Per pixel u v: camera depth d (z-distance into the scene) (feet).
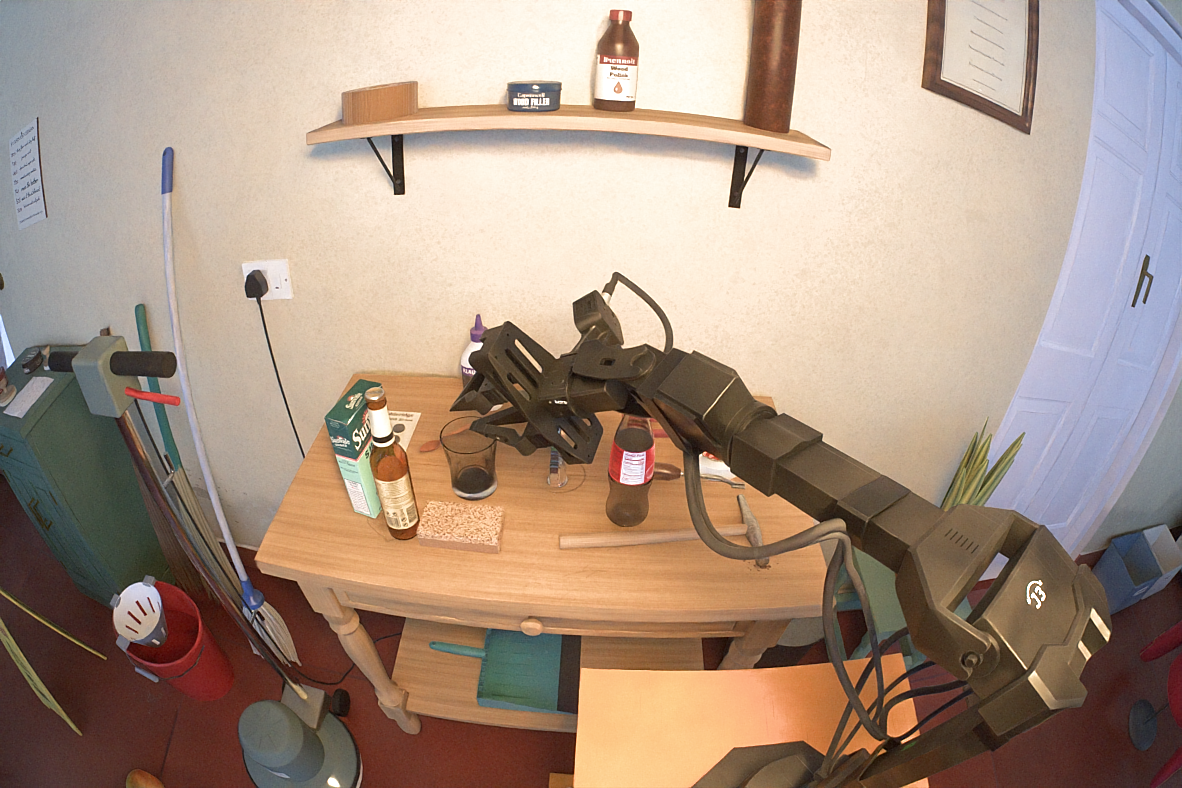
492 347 1.430
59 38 1.509
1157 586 4.163
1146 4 1.187
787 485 0.985
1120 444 4.187
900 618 3.420
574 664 3.897
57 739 2.220
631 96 2.255
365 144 2.574
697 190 2.742
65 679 2.890
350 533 2.356
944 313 3.076
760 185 2.702
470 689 3.648
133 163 2.414
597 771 1.635
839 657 1.058
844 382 3.425
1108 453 4.312
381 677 3.117
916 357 3.285
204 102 2.270
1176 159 2.118
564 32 2.244
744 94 2.407
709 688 1.933
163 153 2.365
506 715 3.501
